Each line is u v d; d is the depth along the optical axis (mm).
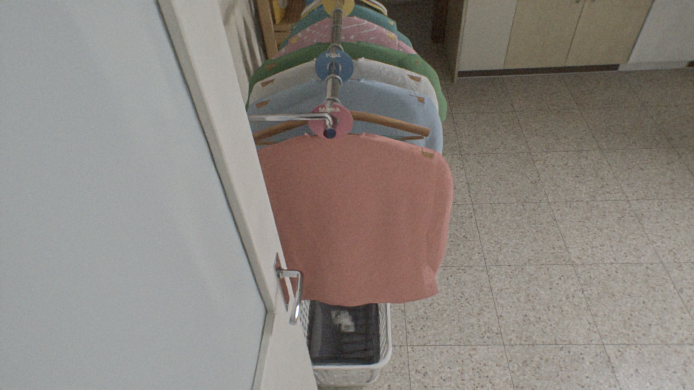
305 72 1227
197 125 620
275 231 997
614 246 2283
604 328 1999
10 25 313
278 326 1026
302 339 1329
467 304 2107
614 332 1985
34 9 334
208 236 658
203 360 641
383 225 1208
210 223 666
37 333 336
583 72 3286
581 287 2139
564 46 3078
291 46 1425
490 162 2729
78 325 380
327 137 888
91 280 397
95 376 403
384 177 1081
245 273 834
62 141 361
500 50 3102
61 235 360
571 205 2474
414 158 1037
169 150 539
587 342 1960
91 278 397
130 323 457
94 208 401
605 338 1969
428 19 3956
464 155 2782
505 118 2999
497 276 2199
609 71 3279
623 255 2245
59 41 359
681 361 1890
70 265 370
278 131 1093
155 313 507
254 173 835
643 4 2877
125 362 449
